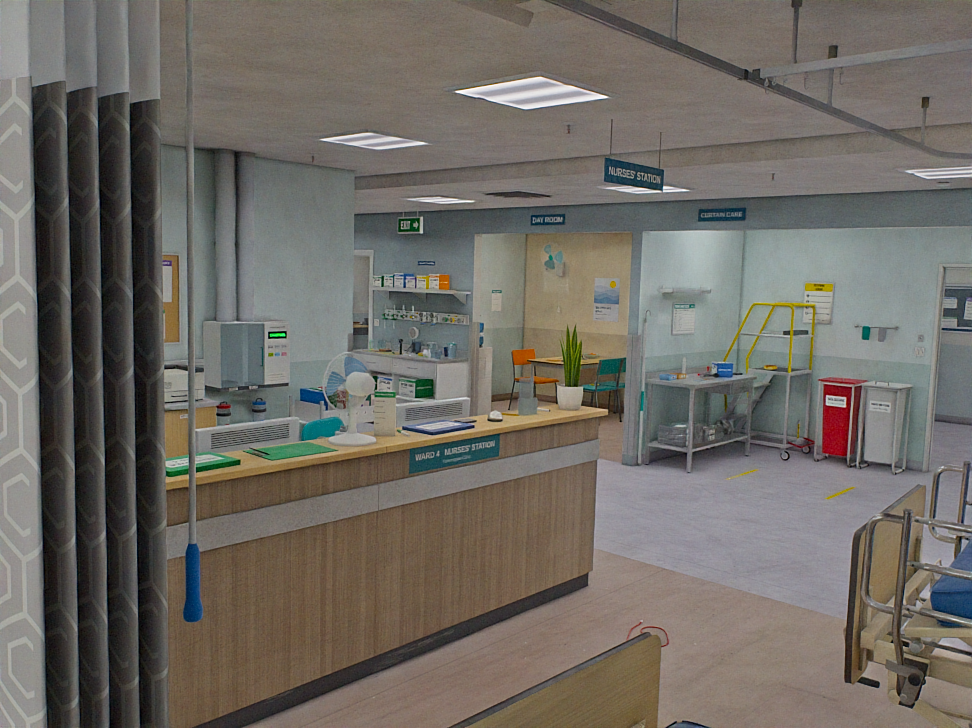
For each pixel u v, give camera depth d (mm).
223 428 3716
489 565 4464
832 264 9183
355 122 5037
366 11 2885
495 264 12446
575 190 7396
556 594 4967
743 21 2876
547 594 4903
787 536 6327
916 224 6648
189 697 3258
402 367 9992
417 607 4106
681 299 8947
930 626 2751
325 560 3675
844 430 8808
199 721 3298
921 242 8578
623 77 3723
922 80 3623
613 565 5576
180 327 6366
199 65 3725
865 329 8918
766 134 5045
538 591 4790
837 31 2959
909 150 4722
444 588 4231
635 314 8413
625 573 5431
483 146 5832
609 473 8210
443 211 10124
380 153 6320
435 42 3247
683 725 1963
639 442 8556
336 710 3635
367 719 3569
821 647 4406
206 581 3267
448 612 4268
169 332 6313
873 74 3545
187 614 1431
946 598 2695
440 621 4231
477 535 4374
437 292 9892
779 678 4047
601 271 12008
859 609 2877
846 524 6690
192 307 1390
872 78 3613
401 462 3946
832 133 4949
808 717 3690
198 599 1439
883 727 3624
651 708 2088
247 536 3367
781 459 9095
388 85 4016
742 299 9897
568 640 4403
